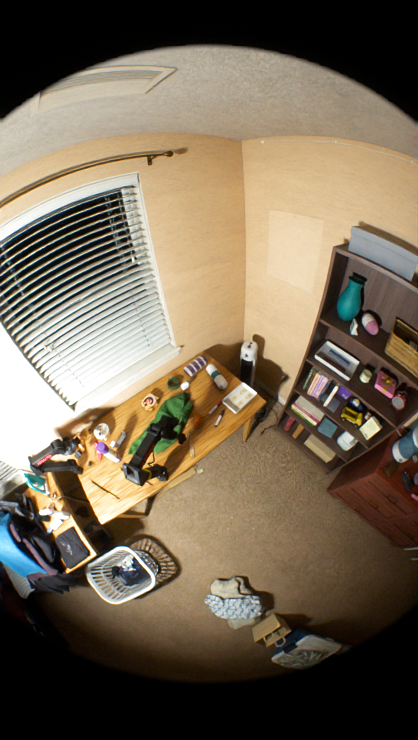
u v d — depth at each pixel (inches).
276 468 67.33
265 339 73.89
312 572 36.07
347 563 34.04
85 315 39.27
